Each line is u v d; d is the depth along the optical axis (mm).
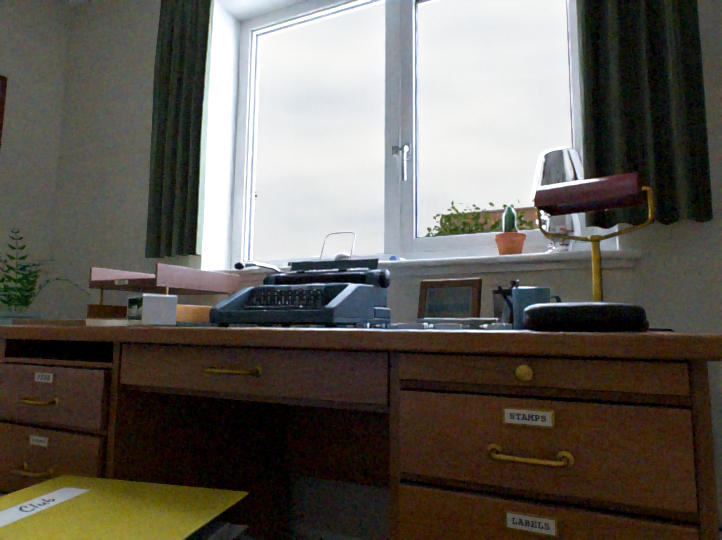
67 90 2400
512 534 679
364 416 1476
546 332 672
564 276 1358
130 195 2130
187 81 1919
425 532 730
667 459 614
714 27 1270
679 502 604
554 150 1418
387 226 1782
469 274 1470
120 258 2114
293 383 876
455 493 718
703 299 1217
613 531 630
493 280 1438
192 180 1848
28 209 2235
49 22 2357
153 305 1082
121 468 1058
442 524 721
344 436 1497
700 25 1284
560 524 656
